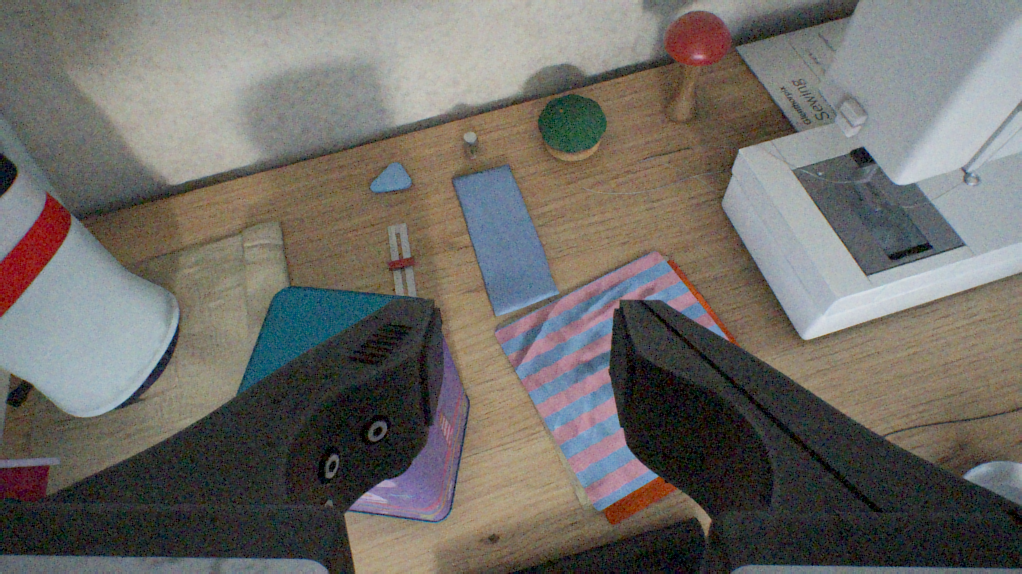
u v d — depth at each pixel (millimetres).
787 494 73
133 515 59
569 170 614
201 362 530
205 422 86
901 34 338
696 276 545
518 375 506
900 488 74
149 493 74
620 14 632
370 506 433
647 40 672
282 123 621
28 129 546
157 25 504
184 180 645
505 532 449
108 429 506
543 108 659
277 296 369
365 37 568
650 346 105
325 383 95
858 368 494
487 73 645
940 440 463
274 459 79
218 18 514
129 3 483
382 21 560
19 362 413
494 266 559
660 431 104
